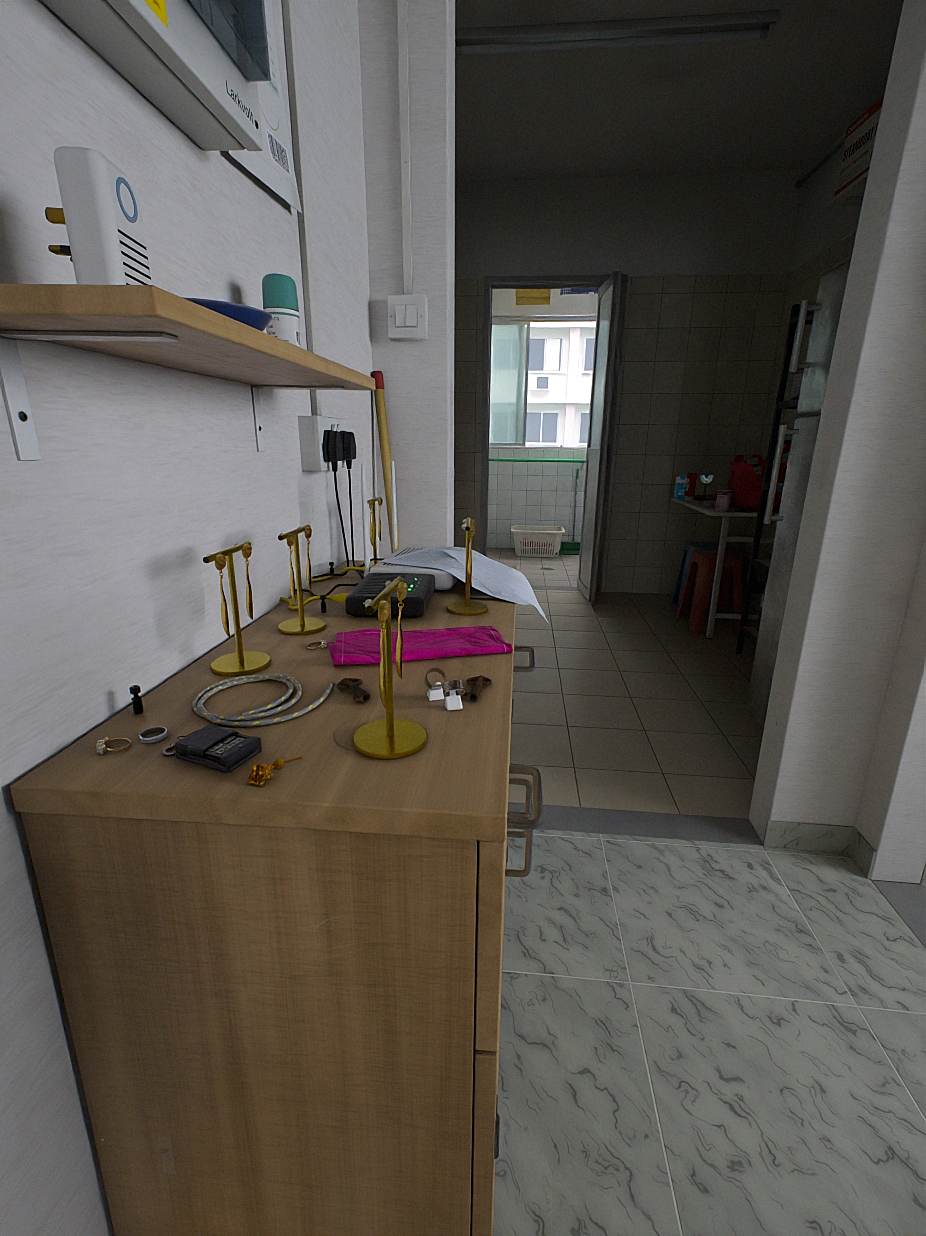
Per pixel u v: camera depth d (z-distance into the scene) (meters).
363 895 0.413
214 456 0.669
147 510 0.553
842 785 1.541
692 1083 1.022
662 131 3.045
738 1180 0.895
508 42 2.338
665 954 1.270
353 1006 0.444
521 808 1.756
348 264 1.141
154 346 0.440
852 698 1.470
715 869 1.522
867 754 1.510
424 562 0.972
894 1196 0.885
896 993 1.197
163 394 0.572
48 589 0.442
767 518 2.075
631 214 3.597
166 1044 0.473
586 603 3.979
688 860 1.552
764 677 2.176
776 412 2.711
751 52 2.447
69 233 0.362
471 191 3.636
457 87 2.686
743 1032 1.110
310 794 0.399
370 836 0.398
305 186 0.884
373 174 1.233
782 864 1.545
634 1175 0.897
